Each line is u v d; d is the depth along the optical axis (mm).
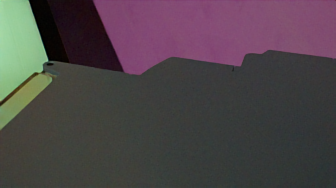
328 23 175
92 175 74
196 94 97
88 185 72
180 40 244
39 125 87
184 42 241
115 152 80
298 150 80
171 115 90
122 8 291
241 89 98
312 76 103
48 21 477
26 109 92
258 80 102
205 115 90
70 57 346
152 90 98
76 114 90
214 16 224
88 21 325
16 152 80
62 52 456
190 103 94
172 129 86
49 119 89
